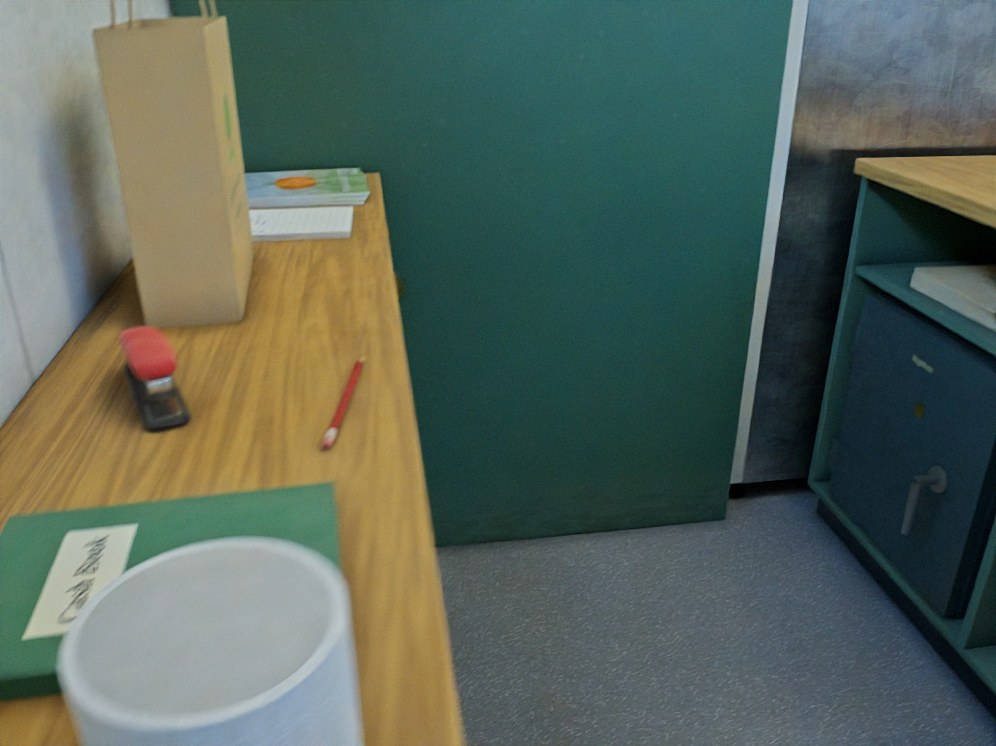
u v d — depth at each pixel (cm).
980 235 187.8
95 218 100.0
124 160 82.8
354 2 150.6
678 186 174.7
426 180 166.1
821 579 192.5
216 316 91.2
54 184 87.3
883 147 183.8
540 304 181.0
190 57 80.2
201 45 79.9
